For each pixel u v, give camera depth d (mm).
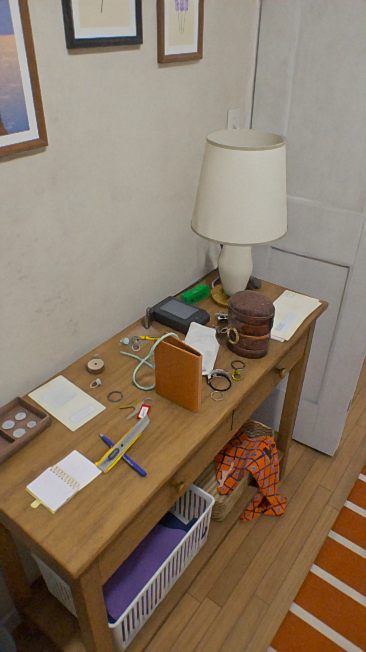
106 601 1198
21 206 883
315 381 1749
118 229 1127
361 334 1537
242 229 1127
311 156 1363
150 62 1021
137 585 1256
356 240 1397
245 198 1095
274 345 1187
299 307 1328
